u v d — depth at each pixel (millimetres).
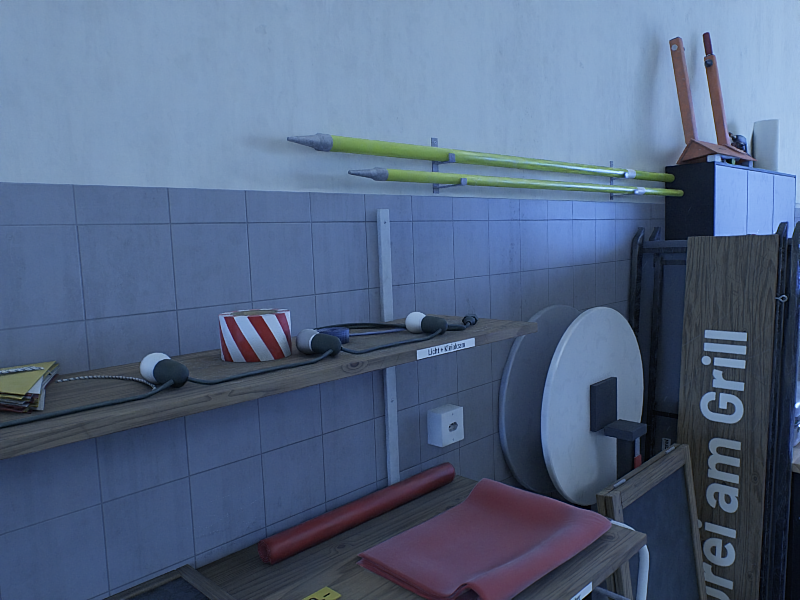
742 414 2045
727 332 2083
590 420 1840
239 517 1209
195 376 919
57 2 952
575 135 2050
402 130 1486
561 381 1716
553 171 1893
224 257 1161
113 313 1024
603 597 2325
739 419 2051
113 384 885
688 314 2174
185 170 1108
